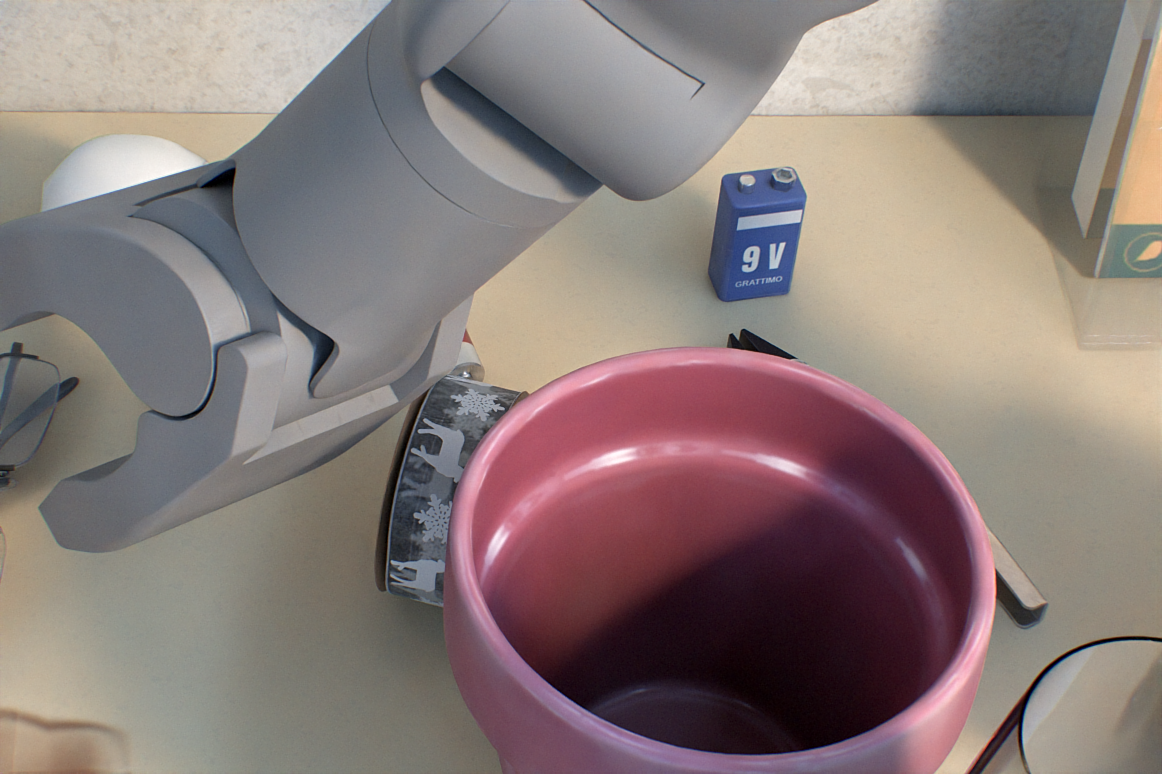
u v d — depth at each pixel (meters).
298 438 0.704
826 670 0.765
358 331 0.660
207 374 0.668
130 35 0.953
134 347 0.684
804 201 0.899
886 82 0.996
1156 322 0.934
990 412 0.898
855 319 0.924
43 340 0.889
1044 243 0.958
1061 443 0.891
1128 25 0.903
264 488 0.748
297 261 0.648
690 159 0.587
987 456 0.884
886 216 0.962
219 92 0.975
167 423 0.684
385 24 0.617
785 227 0.905
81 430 0.863
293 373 0.672
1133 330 0.930
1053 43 0.989
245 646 0.808
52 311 0.703
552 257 0.934
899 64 0.991
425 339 0.702
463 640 0.670
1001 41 0.987
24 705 0.787
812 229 0.954
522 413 0.710
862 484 0.737
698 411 0.742
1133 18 0.897
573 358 0.901
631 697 0.790
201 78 0.969
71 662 0.799
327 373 0.673
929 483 0.709
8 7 0.940
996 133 0.998
